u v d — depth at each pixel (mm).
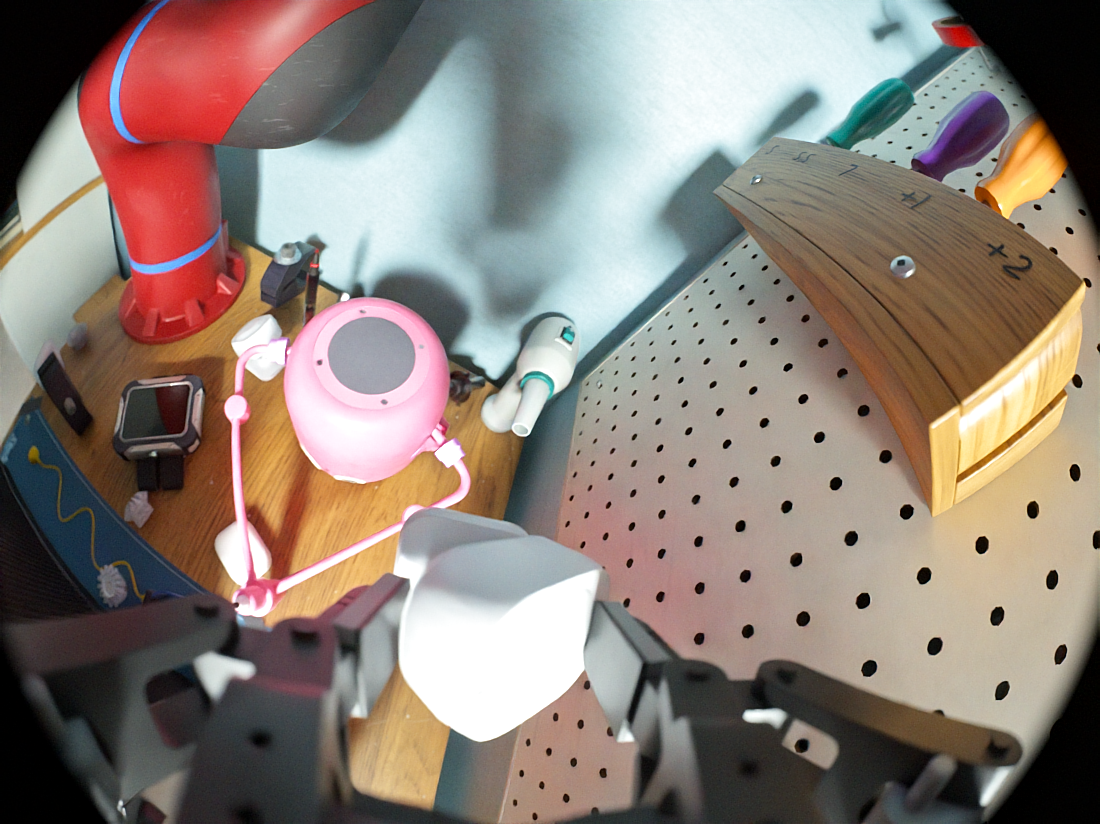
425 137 260
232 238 316
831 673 69
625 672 58
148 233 127
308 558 252
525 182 296
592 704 152
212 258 234
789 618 97
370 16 63
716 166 242
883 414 95
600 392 352
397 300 437
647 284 365
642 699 50
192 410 201
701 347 235
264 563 212
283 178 283
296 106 93
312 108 103
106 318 150
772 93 160
